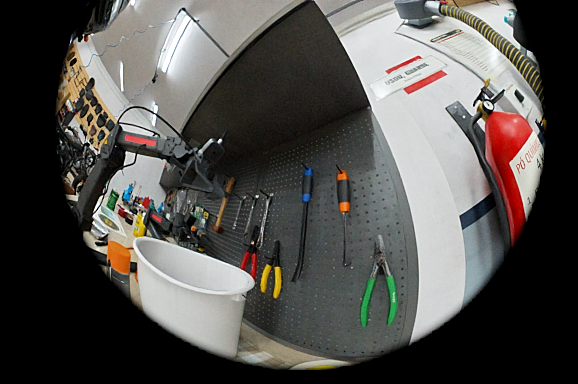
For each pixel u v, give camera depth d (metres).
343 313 0.084
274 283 0.200
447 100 0.256
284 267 0.230
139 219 0.327
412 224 0.160
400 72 0.445
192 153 0.319
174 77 1.728
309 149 0.470
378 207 0.229
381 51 0.624
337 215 0.271
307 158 0.449
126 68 1.339
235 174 0.670
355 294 0.114
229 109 0.472
